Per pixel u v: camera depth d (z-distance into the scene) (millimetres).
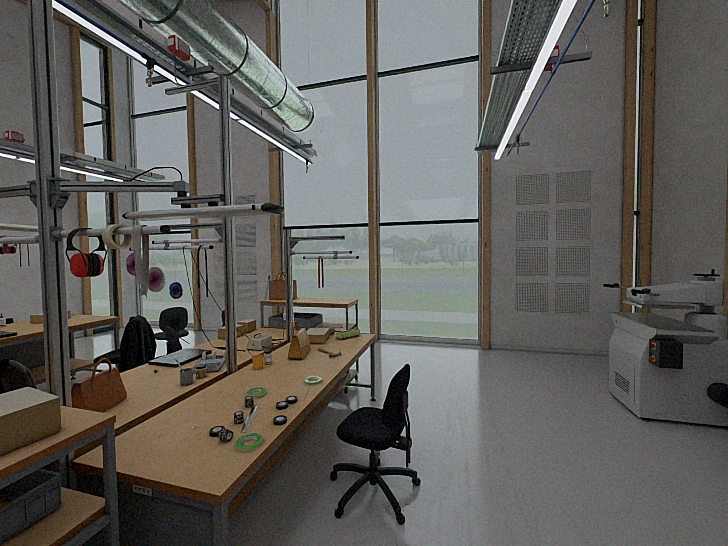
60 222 1407
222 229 2479
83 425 1112
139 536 1379
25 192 1405
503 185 5422
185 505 1302
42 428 1026
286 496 2218
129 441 1585
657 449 2690
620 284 5017
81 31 6801
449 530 1928
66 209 6515
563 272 5227
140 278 1246
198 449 1512
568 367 4629
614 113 4948
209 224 2522
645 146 4779
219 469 1368
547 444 2779
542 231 5287
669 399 3057
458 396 3735
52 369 1388
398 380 2010
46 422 1035
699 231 3869
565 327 5251
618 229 4995
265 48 6546
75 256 1298
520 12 1979
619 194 4973
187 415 1837
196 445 1544
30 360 3983
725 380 2934
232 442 1565
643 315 3585
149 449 1517
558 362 4844
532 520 1993
